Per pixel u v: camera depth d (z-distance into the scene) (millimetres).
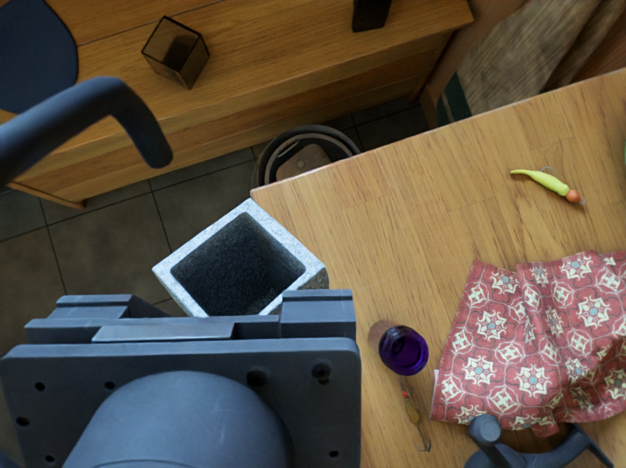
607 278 388
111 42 886
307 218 416
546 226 420
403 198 420
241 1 899
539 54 628
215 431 113
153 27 890
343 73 1012
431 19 904
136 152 1058
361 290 411
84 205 1306
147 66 882
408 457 397
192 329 140
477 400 381
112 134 869
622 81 435
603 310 383
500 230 419
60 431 137
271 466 117
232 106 988
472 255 416
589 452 401
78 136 866
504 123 429
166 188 1324
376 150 424
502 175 424
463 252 416
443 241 417
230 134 1138
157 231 1311
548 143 428
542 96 432
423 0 907
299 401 134
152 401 119
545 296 393
